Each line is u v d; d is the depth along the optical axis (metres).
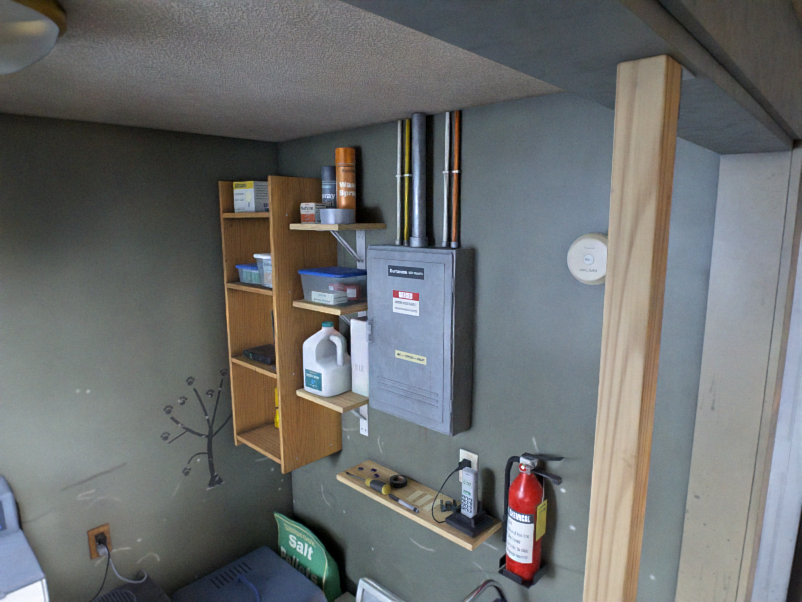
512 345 1.447
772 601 2.093
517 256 1.401
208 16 0.766
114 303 1.711
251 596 1.877
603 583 0.476
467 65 1.031
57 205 1.556
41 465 1.599
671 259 1.133
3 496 1.380
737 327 1.043
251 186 1.857
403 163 1.643
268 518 2.279
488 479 1.565
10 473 1.538
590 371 1.297
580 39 0.358
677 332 1.143
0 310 1.478
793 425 1.976
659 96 0.392
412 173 1.539
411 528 1.833
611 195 0.428
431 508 1.616
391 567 1.939
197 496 2.012
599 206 1.229
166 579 1.951
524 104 1.329
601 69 0.432
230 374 2.042
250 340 2.077
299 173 2.025
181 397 1.920
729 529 1.097
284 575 1.991
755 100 0.631
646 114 0.401
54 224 1.556
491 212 1.440
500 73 1.089
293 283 1.793
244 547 2.201
